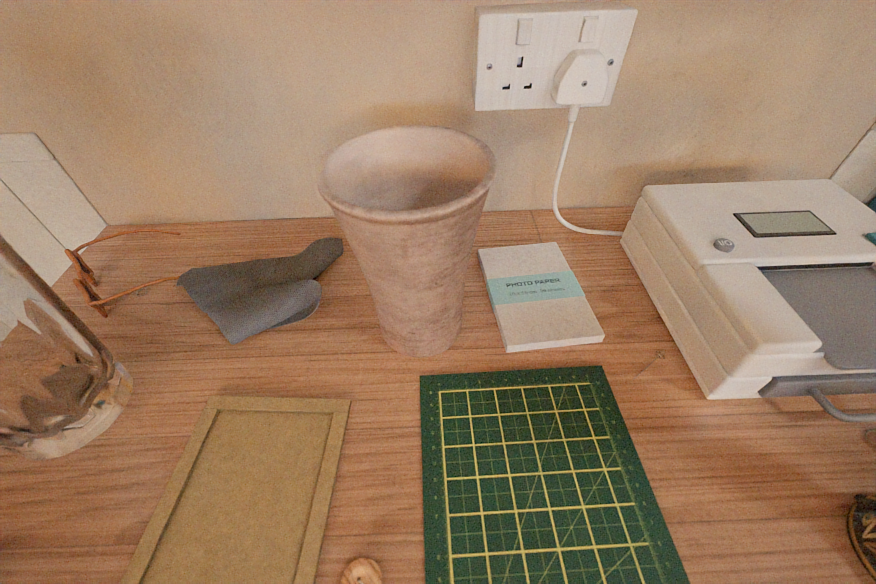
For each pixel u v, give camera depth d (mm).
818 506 287
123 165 492
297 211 551
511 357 384
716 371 329
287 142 477
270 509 293
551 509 288
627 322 410
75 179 505
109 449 330
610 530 277
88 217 543
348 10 382
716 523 281
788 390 324
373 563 265
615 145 492
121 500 302
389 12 384
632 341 393
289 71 420
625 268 467
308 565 265
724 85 443
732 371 312
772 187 420
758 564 264
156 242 524
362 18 387
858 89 451
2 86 422
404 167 333
